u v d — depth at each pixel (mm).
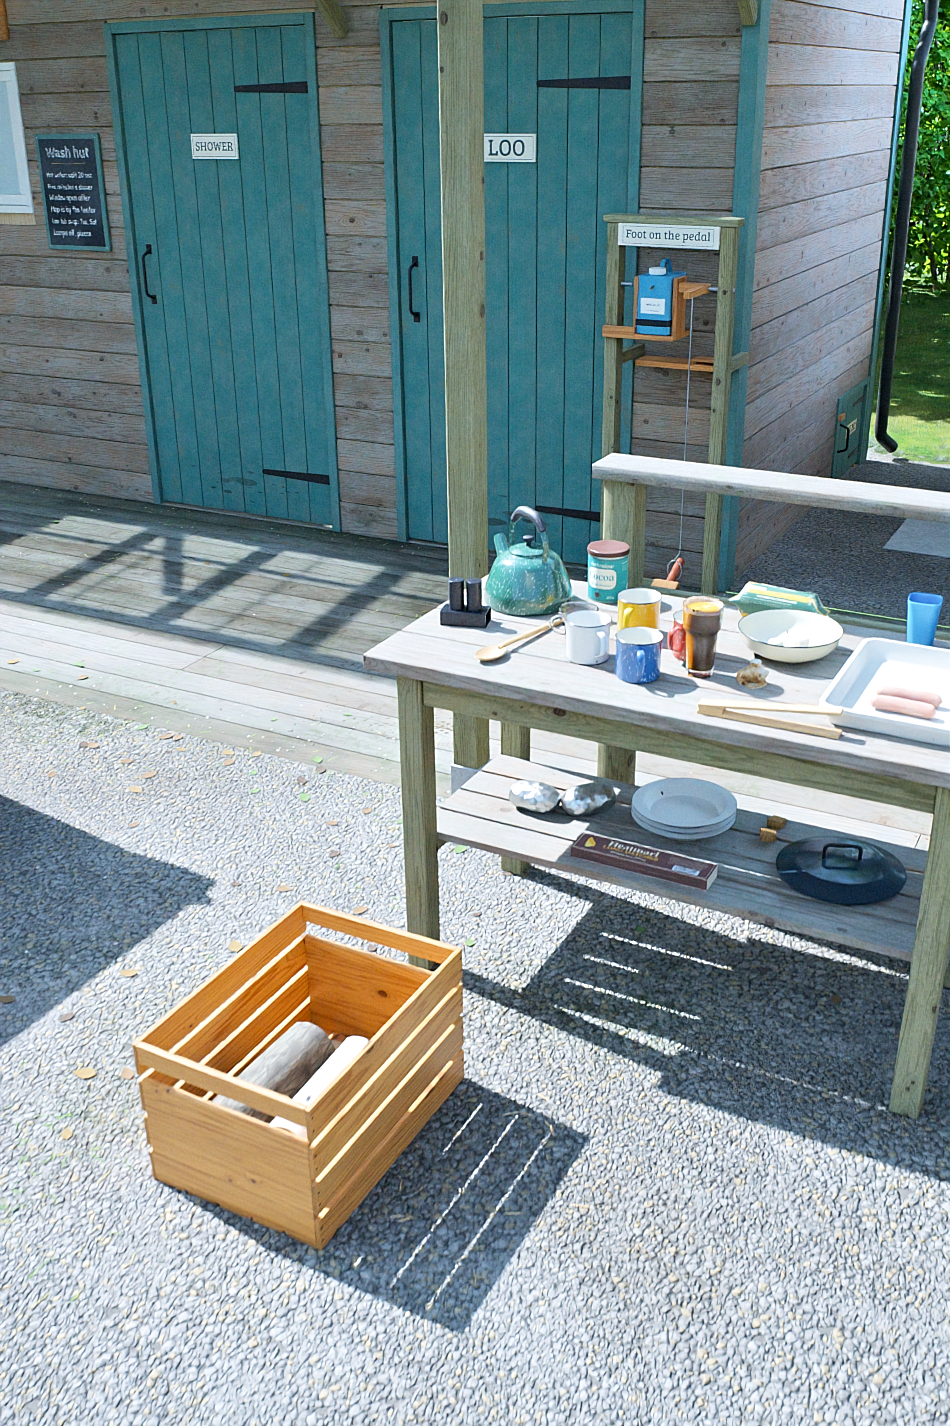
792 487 2906
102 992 2915
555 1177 2406
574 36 4624
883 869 2662
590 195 4813
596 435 5156
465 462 3161
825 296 5672
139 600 5135
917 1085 2491
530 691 2518
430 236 5165
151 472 6256
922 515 2785
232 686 4389
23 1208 2348
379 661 2659
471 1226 2304
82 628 4878
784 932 3090
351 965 2669
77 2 5501
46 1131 2525
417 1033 2427
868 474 6642
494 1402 1990
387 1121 2386
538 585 2830
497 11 4699
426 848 2846
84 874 3354
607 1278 2198
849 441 6579
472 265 2973
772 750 2328
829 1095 2590
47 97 5751
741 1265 2218
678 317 4565
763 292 4906
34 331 6287
